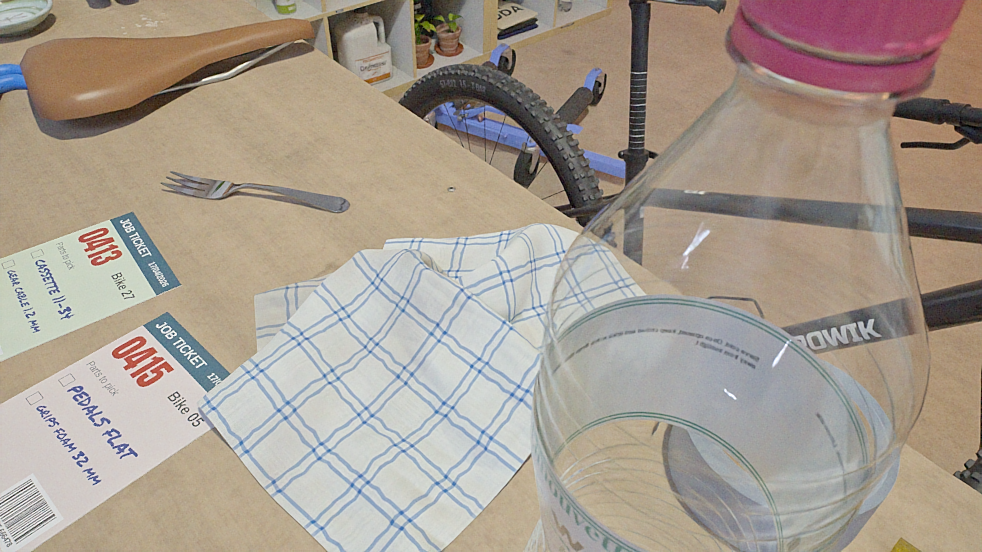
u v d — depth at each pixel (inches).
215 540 14.25
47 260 20.20
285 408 16.24
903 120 106.13
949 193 92.38
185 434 16.05
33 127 25.40
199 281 19.78
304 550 14.15
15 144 24.56
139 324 18.52
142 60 26.18
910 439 63.69
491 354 17.00
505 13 120.30
